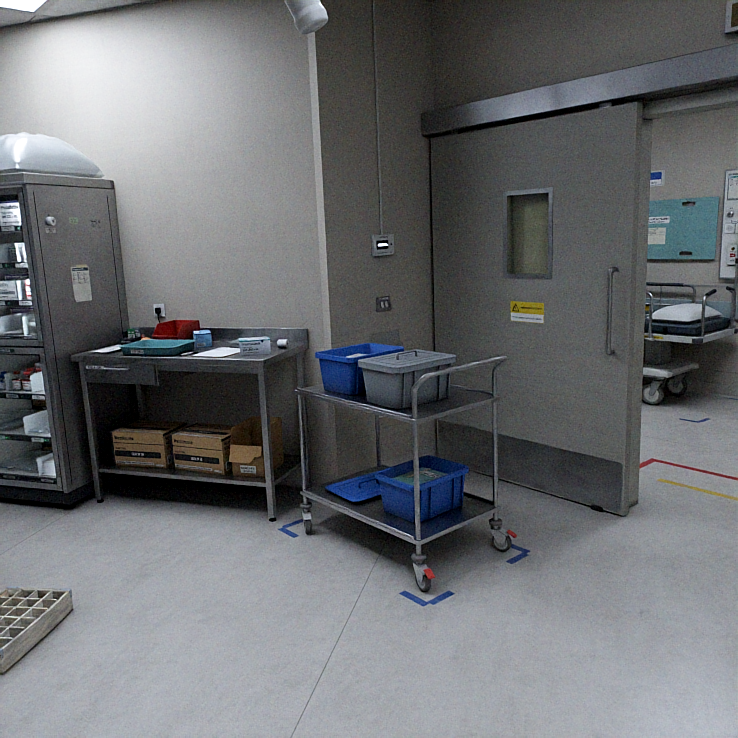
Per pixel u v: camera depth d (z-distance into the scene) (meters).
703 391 6.561
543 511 4.020
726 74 3.106
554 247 3.949
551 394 4.123
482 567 3.391
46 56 4.576
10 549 3.825
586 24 3.693
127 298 4.743
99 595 3.284
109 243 4.567
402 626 2.918
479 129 4.323
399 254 4.541
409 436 4.807
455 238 4.496
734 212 6.071
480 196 4.290
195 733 2.346
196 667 2.702
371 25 4.171
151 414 4.869
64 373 4.229
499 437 4.478
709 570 3.280
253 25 4.071
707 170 6.230
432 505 3.393
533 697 2.451
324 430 4.442
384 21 4.230
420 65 4.458
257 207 4.291
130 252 4.662
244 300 4.448
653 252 6.674
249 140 4.221
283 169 4.185
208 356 3.968
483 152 4.221
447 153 4.436
